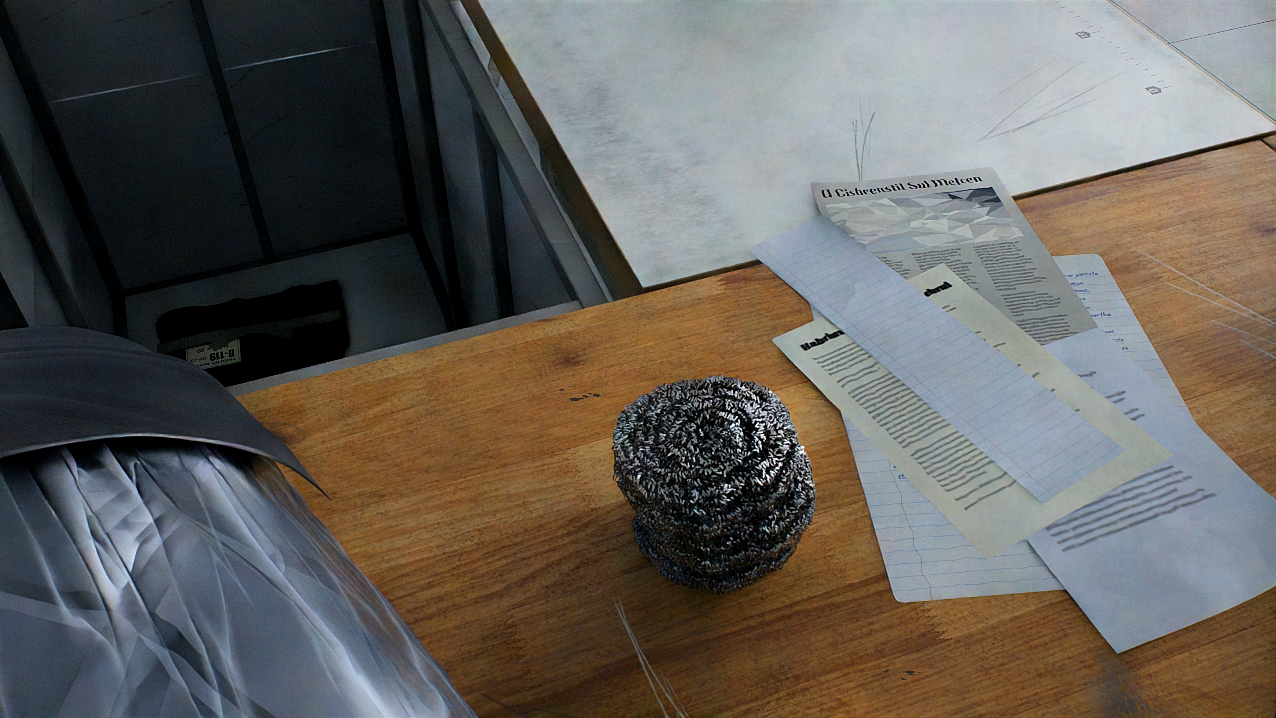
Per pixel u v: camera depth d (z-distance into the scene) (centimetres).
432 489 71.3
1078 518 69.1
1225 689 61.3
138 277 189.2
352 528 69.3
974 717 60.3
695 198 91.6
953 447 73.0
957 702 60.9
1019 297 82.9
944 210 90.1
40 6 157.4
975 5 112.7
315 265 193.3
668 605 65.3
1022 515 69.2
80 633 37.5
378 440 74.1
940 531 68.6
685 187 92.6
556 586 66.3
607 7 113.1
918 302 82.4
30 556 40.9
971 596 65.4
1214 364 78.2
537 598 65.7
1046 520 69.0
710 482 59.7
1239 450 72.8
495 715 60.7
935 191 91.8
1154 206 90.3
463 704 61.1
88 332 62.3
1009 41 107.9
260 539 45.8
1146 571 66.4
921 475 71.5
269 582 45.2
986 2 113.1
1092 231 88.2
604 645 63.5
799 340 80.0
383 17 172.9
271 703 37.3
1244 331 80.4
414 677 62.3
